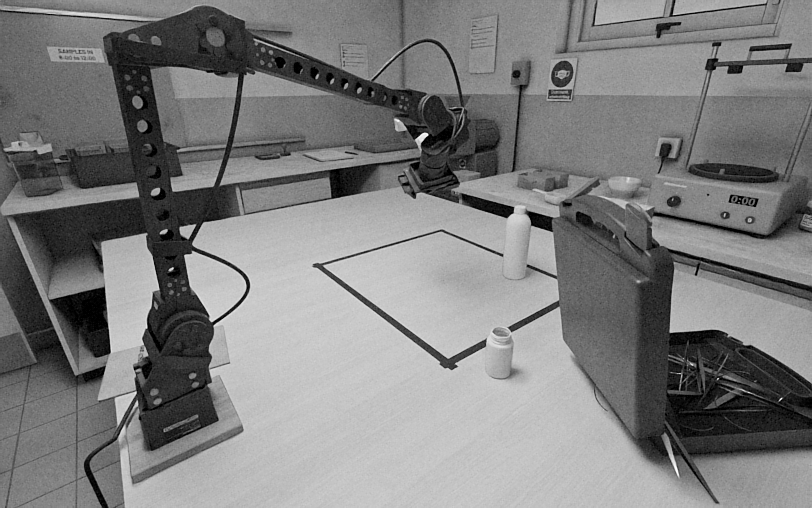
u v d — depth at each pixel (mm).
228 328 866
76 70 1865
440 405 651
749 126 1505
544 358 760
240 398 670
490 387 689
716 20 1609
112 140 1896
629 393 521
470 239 1357
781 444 560
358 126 2906
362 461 555
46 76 1810
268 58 536
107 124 1995
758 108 1472
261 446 580
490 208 2141
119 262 1205
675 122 1691
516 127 2299
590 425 610
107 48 435
